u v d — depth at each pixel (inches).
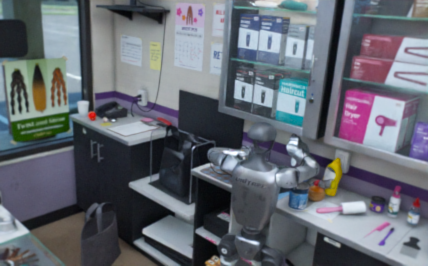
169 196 102.60
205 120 108.65
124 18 125.43
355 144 68.95
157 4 113.70
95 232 111.34
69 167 131.34
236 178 70.72
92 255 102.78
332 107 70.57
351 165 82.49
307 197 74.53
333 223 70.73
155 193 103.75
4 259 54.71
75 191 135.35
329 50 69.44
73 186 134.28
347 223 71.00
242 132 100.63
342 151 81.55
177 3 108.01
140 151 109.06
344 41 66.82
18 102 117.50
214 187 96.82
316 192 77.32
